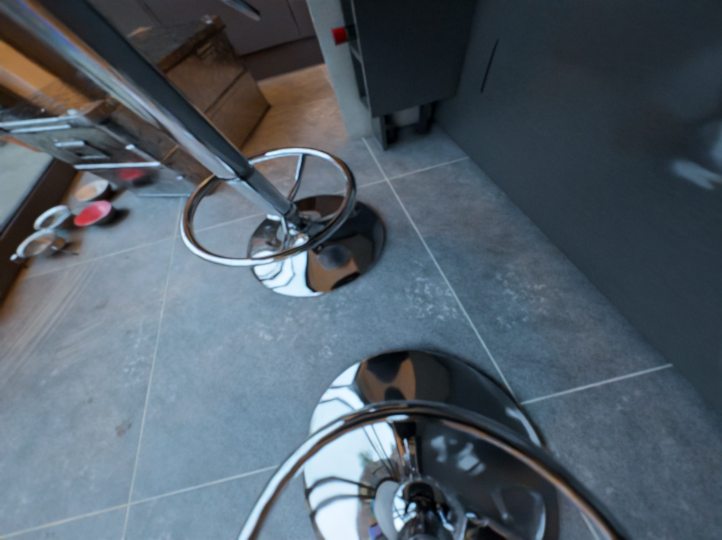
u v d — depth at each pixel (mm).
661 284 348
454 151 733
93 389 510
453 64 560
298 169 477
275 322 527
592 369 396
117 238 760
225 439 424
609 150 342
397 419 216
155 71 206
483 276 509
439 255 552
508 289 487
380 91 579
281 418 428
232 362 494
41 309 651
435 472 294
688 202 283
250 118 957
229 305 567
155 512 385
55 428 479
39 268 741
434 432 340
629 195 341
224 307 567
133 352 541
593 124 348
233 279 606
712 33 220
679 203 292
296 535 347
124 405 482
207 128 260
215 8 935
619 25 278
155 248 709
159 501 392
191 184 738
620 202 356
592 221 412
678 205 293
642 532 301
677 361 371
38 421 491
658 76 265
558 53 354
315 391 442
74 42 166
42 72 975
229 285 598
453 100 664
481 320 463
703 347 330
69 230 822
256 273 586
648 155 301
